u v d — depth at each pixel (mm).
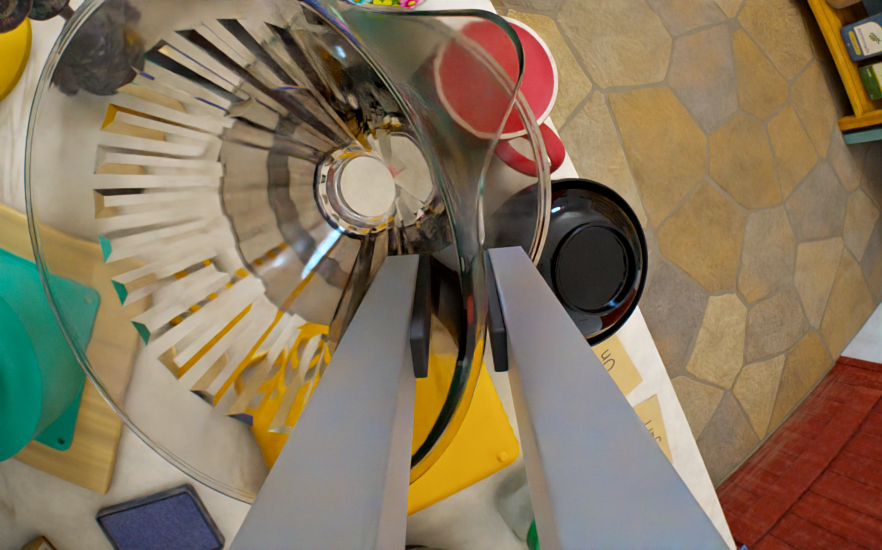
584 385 52
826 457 1267
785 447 1432
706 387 1472
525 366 57
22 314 227
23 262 281
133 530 278
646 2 1584
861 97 1726
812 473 1243
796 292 1641
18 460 260
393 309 76
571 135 1432
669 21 1599
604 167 1451
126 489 292
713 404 1474
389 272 92
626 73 1518
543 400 50
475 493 366
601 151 1454
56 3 215
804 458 1321
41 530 262
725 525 433
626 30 1540
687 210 1522
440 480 282
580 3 1502
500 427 299
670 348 1445
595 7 1516
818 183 1739
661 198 1498
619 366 416
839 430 1336
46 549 250
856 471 1152
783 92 1733
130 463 296
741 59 1684
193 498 296
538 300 75
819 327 1665
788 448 1419
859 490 1080
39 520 263
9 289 234
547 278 308
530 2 1452
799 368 1610
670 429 425
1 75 292
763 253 1604
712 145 1587
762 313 1576
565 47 1465
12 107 305
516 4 1438
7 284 237
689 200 1529
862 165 1852
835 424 1372
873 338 1653
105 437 285
